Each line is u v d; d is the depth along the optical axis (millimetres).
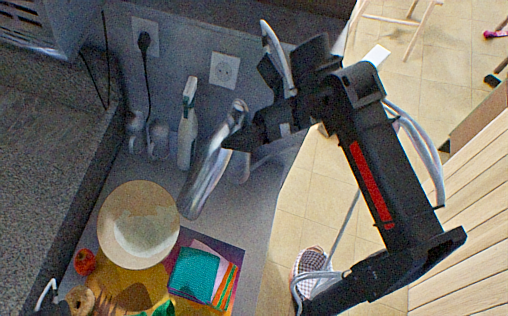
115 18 868
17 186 1033
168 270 910
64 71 1040
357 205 1974
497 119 1512
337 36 751
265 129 576
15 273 922
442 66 2370
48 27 634
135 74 988
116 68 970
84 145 1088
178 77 935
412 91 2296
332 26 764
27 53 1043
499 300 1245
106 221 913
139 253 919
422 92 2289
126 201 948
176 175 1032
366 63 455
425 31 2508
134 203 955
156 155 1029
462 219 1532
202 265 871
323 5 762
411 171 431
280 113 557
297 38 754
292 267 1822
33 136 1107
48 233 881
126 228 951
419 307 1646
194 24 797
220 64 843
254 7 799
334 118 474
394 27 2540
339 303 595
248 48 791
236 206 984
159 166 1047
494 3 2582
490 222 1380
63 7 651
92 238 957
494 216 1373
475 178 1532
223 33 787
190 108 863
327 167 2083
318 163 2096
